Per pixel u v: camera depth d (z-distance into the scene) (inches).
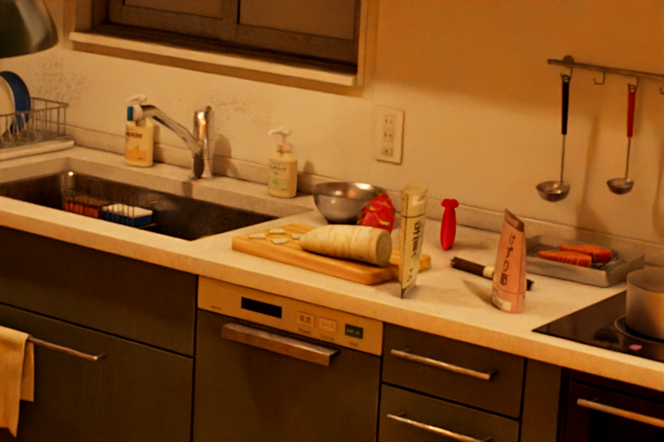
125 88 172.26
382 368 129.33
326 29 160.43
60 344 148.14
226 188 160.89
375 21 154.00
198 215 162.30
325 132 158.93
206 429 139.98
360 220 142.85
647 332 120.85
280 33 163.27
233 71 164.19
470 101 149.48
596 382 118.55
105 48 173.14
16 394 149.27
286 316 133.34
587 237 144.45
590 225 144.66
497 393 123.33
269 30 163.96
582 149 143.97
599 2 140.96
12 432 150.47
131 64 171.30
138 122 155.76
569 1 142.50
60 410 149.42
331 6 159.70
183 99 168.13
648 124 140.16
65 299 146.93
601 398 118.44
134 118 154.98
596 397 118.36
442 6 149.59
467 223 151.04
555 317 125.28
